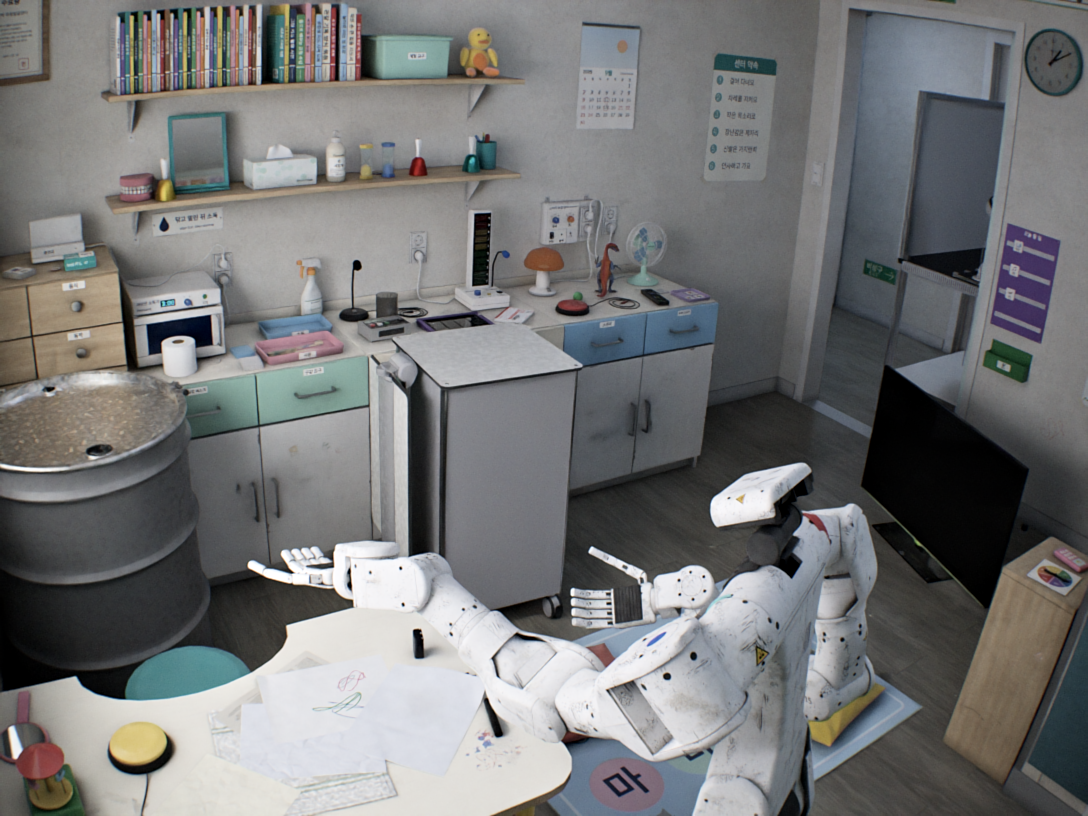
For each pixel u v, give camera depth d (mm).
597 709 1159
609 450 3805
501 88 3565
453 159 3567
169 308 2867
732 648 1085
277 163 3025
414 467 2910
